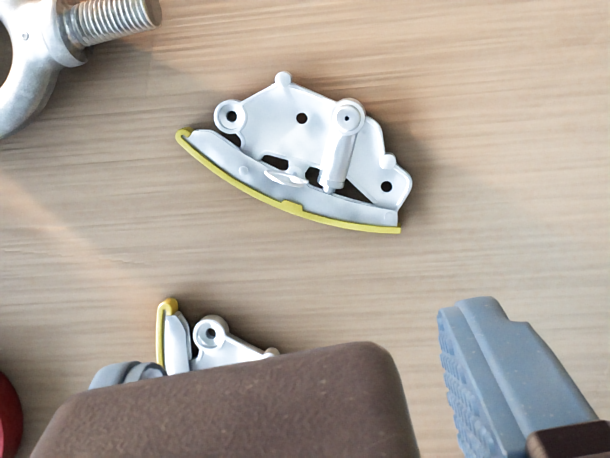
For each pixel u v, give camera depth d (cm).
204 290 33.4
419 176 32.1
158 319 32.6
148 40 33.6
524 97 31.5
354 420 5.1
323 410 5.3
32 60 31.6
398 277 32.3
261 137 32.3
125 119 33.8
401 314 32.3
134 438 5.5
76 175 34.1
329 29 32.5
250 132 32.3
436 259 32.0
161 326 32.6
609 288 31.1
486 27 31.6
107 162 33.9
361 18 32.3
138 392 6.2
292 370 6.0
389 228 31.3
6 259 34.6
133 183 33.8
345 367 5.9
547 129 31.4
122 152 33.8
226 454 5.1
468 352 10.8
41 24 30.6
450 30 31.8
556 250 31.4
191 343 33.5
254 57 33.0
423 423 32.2
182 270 33.5
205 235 33.4
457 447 32.0
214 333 33.4
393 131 32.2
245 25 33.0
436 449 32.2
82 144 34.1
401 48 32.1
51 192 34.3
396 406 5.3
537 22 31.3
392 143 32.2
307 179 32.7
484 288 31.8
